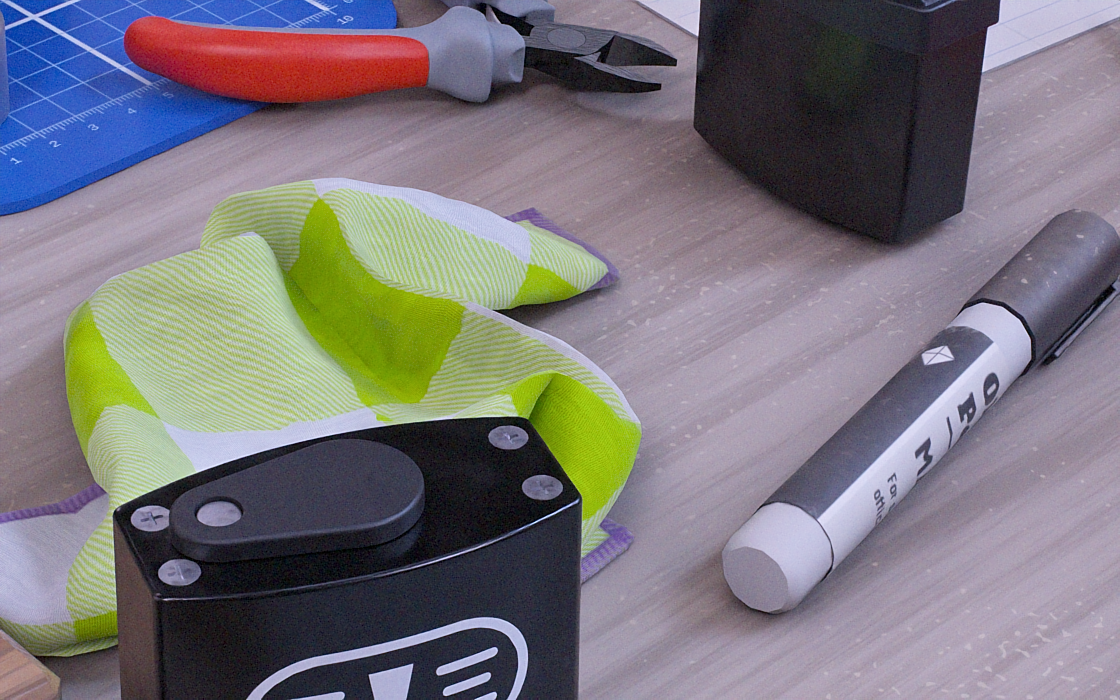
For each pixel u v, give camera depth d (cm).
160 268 56.7
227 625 40.5
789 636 53.5
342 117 67.3
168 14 70.1
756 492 56.9
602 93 68.5
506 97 68.2
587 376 56.5
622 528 55.6
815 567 53.5
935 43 60.6
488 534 41.4
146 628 40.9
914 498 56.9
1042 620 54.1
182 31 66.3
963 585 54.9
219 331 56.6
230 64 66.0
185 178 65.0
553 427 54.3
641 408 58.9
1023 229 64.5
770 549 53.1
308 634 40.8
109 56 68.4
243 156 65.8
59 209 63.8
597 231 63.9
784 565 53.1
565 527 42.1
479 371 57.4
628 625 53.6
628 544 55.2
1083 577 55.2
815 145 63.1
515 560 41.7
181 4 70.5
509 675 42.8
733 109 64.7
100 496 55.7
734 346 60.7
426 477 42.4
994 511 56.6
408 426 43.3
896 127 61.7
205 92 67.3
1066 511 56.7
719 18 64.3
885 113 61.7
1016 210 65.1
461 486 42.2
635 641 53.3
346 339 58.8
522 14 68.5
